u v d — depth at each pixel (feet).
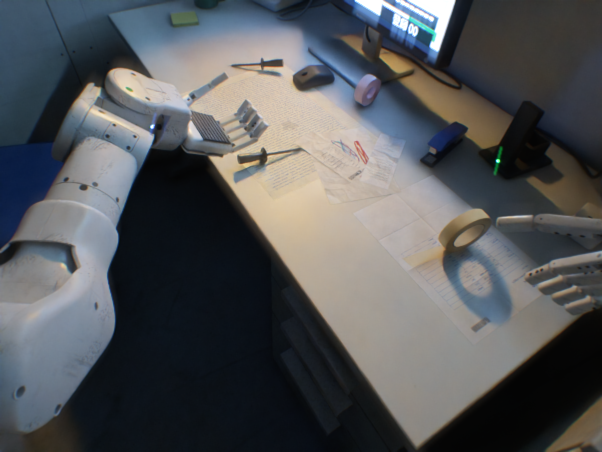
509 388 4.089
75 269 1.182
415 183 2.611
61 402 0.982
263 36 3.824
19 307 0.941
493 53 3.135
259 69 3.440
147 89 1.750
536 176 2.696
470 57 3.324
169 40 3.715
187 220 5.359
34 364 0.876
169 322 4.425
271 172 2.631
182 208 5.491
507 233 2.369
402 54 3.647
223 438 3.712
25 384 0.850
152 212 5.427
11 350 0.832
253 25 3.964
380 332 1.945
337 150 2.787
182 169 5.739
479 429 3.833
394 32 3.007
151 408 3.856
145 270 4.841
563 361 3.741
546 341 1.944
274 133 2.891
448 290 2.106
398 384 1.789
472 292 2.103
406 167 2.708
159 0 4.507
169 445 3.660
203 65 3.453
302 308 2.210
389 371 1.825
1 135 4.581
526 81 2.998
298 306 2.217
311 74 3.225
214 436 3.720
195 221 5.353
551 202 2.545
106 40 4.495
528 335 1.959
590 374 2.696
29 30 4.037
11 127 4.581
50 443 3.634
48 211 1.246
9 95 4.343
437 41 2.705
